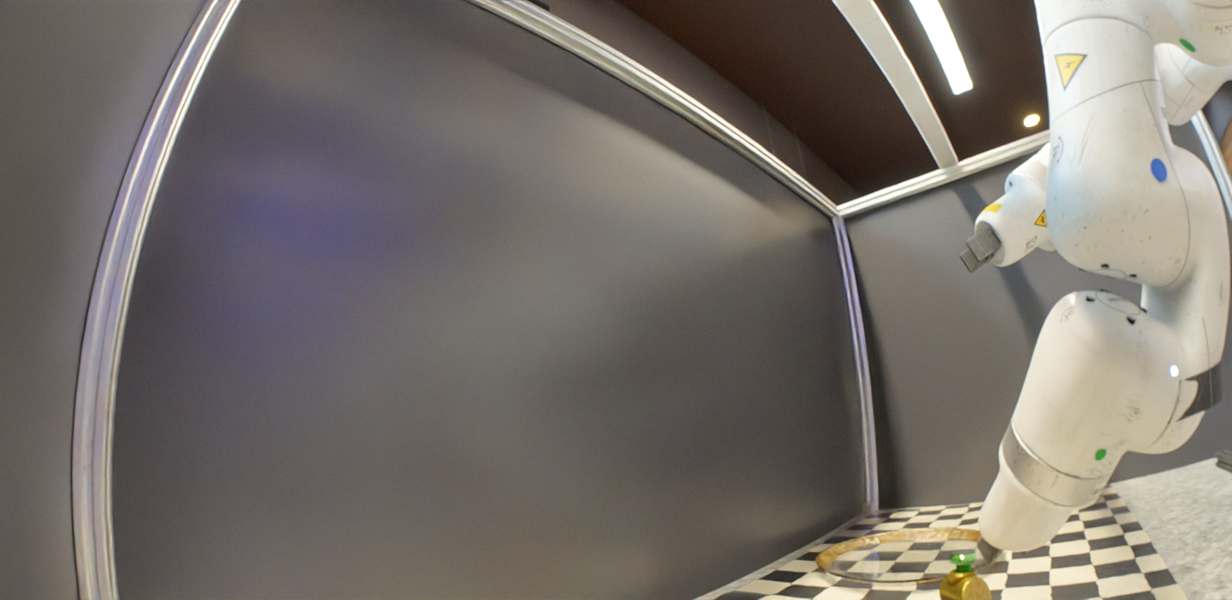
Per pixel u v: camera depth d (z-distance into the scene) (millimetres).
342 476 257
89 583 128
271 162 267
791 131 3312
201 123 237
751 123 2860
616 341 430
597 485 378
